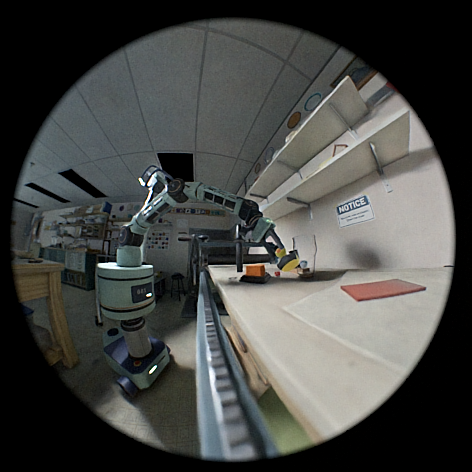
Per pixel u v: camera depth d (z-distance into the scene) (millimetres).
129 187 1513
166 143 895
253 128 815
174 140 883
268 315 128
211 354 76
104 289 263
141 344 333
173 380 311
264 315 129
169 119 607
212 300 252
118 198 1749
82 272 979
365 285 112
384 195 178
